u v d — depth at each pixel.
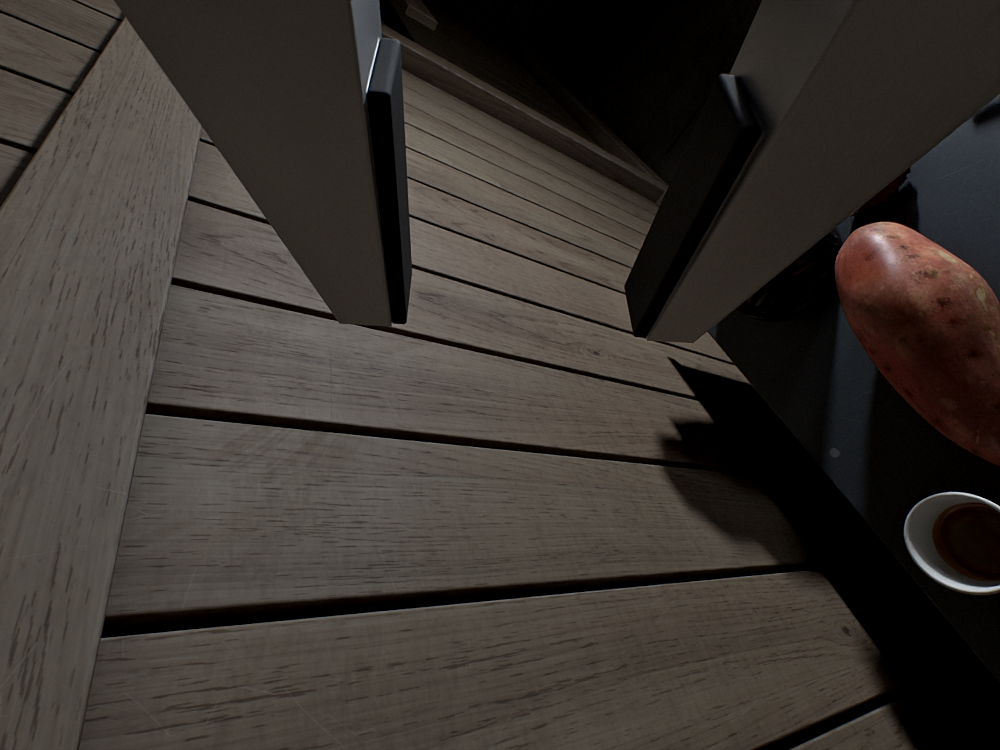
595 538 0.349
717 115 0.052
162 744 0.171
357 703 0.208
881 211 0.460
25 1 0.465
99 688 0.173
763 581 0.415
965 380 0.342
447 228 0.592
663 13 2.164
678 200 0.061
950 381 0.346
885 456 0.427
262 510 0.245
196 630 0.198
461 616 0.259
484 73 1.534
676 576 0.373
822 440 0.468
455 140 0.864
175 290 0.314
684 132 1.961
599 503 0.378
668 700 0.287
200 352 0.291
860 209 0.459
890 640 0.451
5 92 0.363
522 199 0.821
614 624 0.305
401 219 0.058
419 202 0.601
